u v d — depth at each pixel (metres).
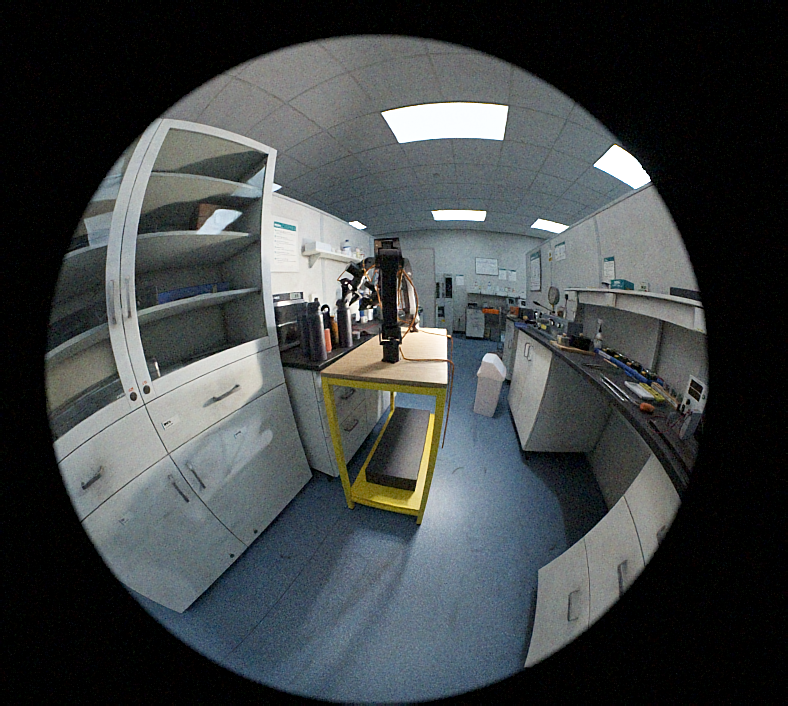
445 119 0.782
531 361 1.216
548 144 0.562
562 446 0.976
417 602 0.441
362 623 0.353
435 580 0.535
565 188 1.135
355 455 1.402
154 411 0.337
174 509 0.331
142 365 0.299
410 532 0.810
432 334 1.192
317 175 1.890
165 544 0.231
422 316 3.268
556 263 1.553
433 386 0.564
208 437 0.527
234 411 0.649
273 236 1.139
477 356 3.452
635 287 0.420
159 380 0.357
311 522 0.866
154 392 0.340
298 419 1.030
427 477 0.694
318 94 0.463
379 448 1.123
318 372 0.881
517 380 1.531
